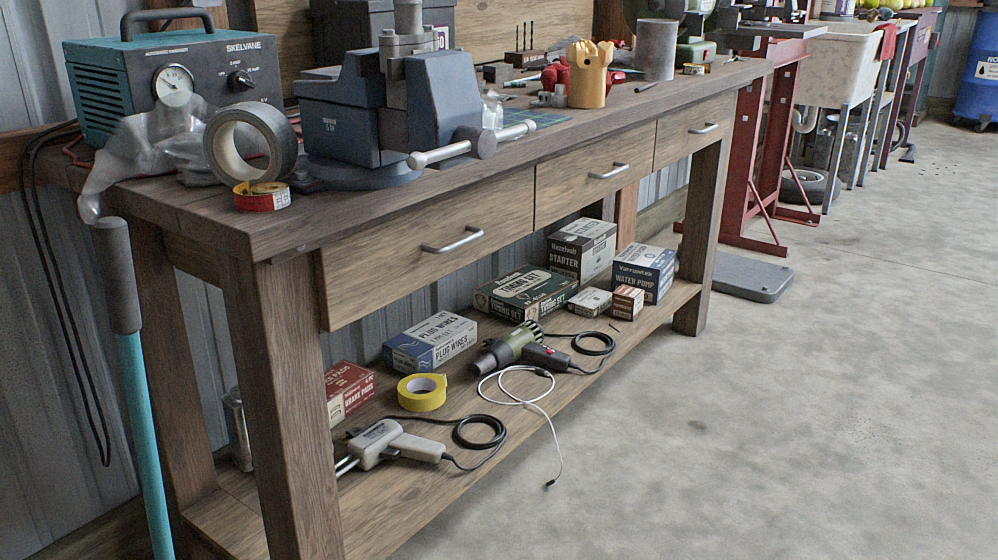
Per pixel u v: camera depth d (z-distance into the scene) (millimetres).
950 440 1892
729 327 2468
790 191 3658
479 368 1757
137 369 676
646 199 3187
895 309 2593
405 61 823
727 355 2297
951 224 3414
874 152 4575
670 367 2230
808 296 2692
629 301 2063
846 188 3933
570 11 2228
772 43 2757
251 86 1093
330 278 979
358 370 1704
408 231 1082
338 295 999
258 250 802
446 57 834
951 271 2906
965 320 2515
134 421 693
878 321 2509
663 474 1772
